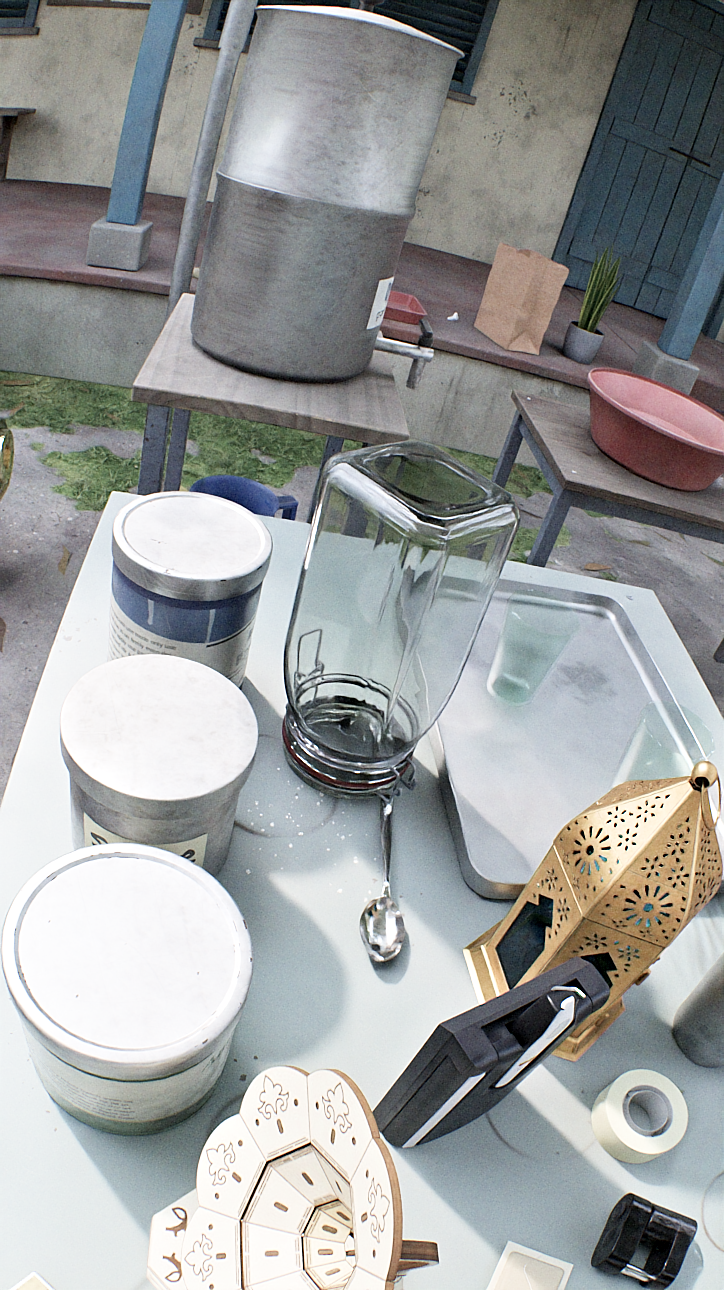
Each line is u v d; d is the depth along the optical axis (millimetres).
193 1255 230
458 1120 355
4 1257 260
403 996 441
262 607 694
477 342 2825
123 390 2740
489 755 619
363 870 507
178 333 927
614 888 360
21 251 2526
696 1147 394
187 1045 281
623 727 692
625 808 376
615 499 1493
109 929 312
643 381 1771
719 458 1503
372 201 763
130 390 2753
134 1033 279
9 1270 255
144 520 518
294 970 437
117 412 2589
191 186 1403
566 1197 358
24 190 3488
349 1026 418
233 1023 300
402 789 572
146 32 2033
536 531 2679
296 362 858
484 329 2945
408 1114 342
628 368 3213
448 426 2981
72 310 2546
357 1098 211
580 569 2556
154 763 396
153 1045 278
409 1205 341
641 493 1517
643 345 3040
